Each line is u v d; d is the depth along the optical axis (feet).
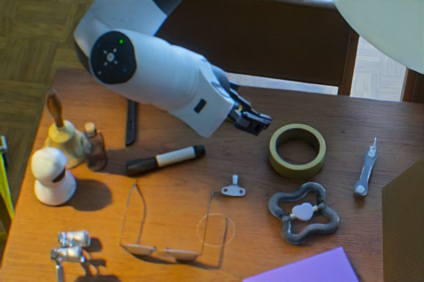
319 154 5.072
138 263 4.597
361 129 5.344
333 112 5.386
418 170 4.329
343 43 5.520
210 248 4.722
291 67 5.635
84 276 4.496
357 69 8.846
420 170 4.315
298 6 5.329
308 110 5.366
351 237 4.902
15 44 8.368
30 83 8.126
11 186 7.452
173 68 3.869
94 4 3.921
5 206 6.134
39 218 4.645
